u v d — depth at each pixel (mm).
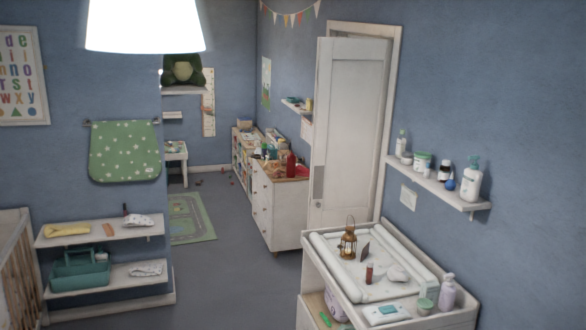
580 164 1389
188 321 3055
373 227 2594
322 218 2694
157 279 2845
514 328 1701
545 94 1495
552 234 1506
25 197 2667
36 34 2383
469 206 1734
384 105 2519
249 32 5398
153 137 2676
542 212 1540
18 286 2425
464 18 1853
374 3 2578
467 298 1905
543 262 1550
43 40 2416
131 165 2688
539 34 1502
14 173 2601
